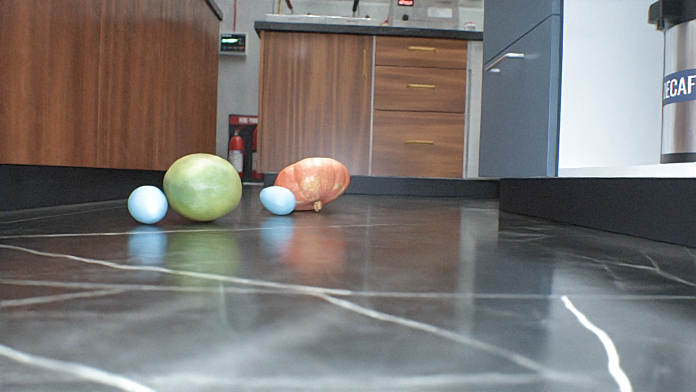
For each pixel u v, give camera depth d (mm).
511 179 1319
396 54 2468
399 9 2526
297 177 1031
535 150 1007
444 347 225
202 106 2043
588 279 398
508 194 1338
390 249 544
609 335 247
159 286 327
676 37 790
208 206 725
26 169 911
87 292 302
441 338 239
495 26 1280
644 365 205
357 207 1332
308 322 259
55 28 926
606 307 306
